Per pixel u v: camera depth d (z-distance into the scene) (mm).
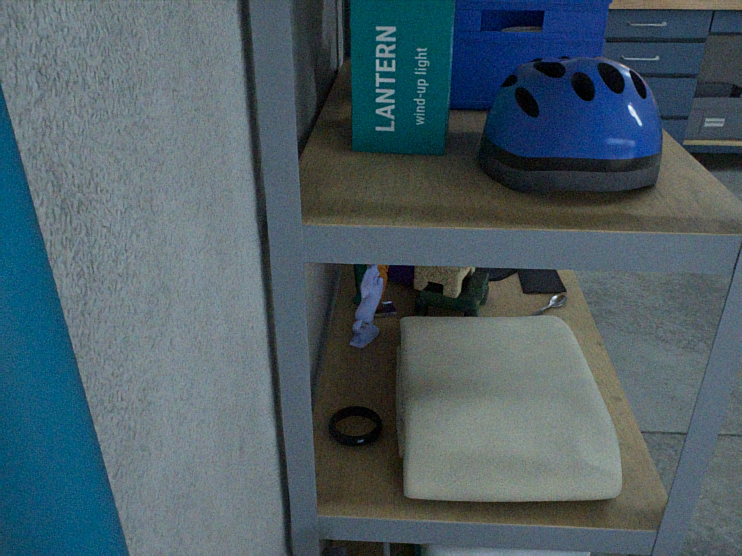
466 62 1030
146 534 419
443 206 734
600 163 698
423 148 877
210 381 549
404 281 1424
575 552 1018
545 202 744
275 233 700
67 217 311
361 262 712
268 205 685
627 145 689
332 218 707
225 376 594
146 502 417
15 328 123
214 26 532
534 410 925
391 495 928
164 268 437
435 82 835
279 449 868
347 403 1097
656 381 2085
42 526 142
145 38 395
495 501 899
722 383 756
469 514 899
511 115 764
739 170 3702
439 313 1335
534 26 1330
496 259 701
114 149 358
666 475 1745
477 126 992
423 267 1260
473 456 894
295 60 905
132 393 391
